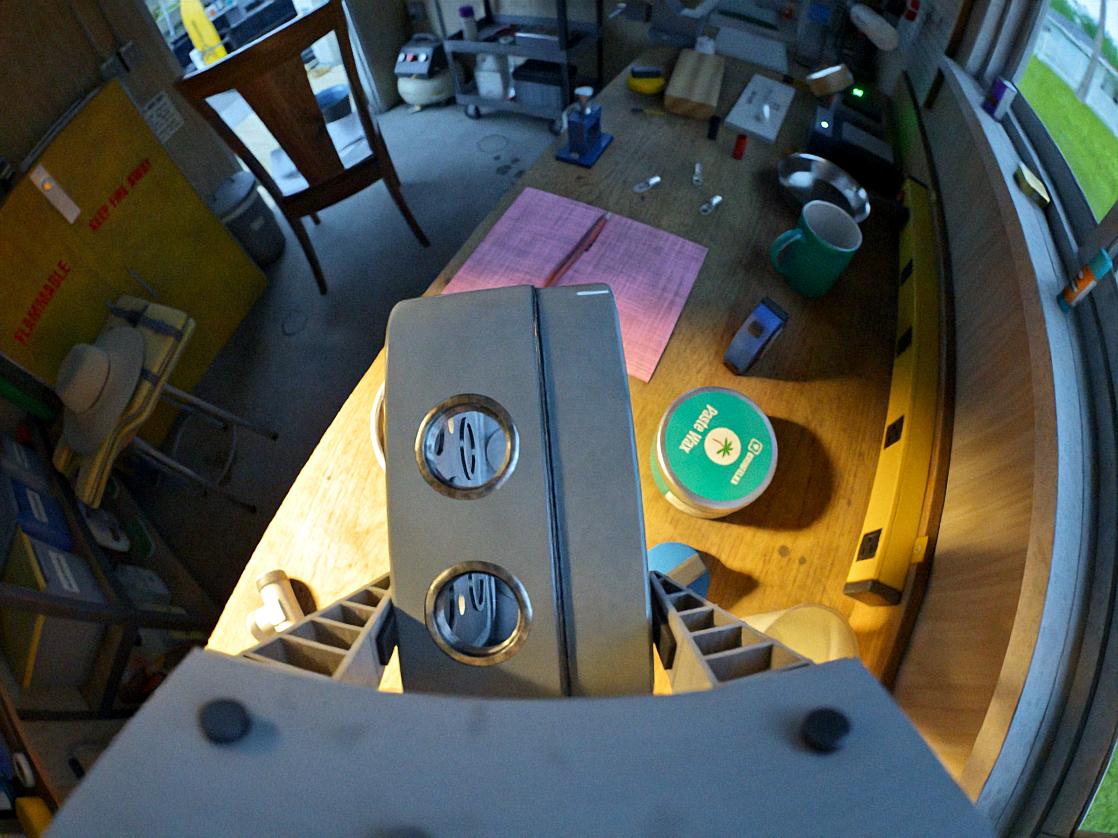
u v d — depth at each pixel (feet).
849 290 1.601
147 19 2.693
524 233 1.836
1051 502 0.437
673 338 1.585
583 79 6.404
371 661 0.276
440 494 0.340
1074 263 0.556
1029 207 0.693
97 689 2.179
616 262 1.732
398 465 0.347
